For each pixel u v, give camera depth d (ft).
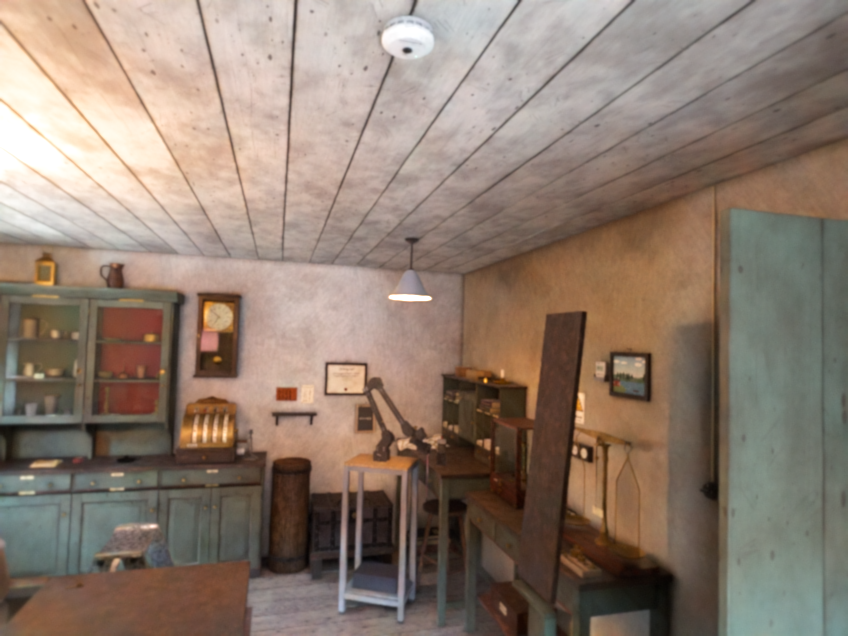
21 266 12.626
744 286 2.721
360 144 5.661
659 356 7.552
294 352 14.286
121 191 7.791
